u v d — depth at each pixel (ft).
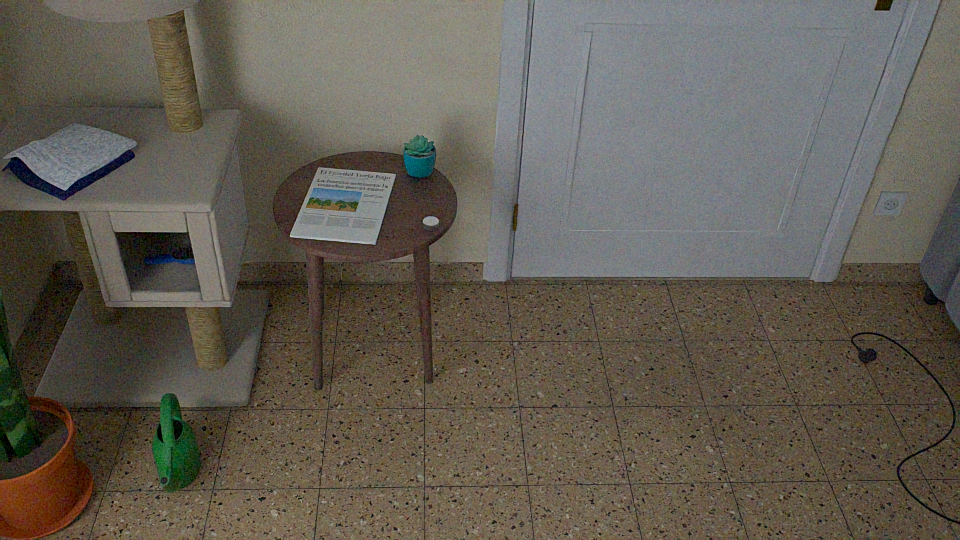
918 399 8.044
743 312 8.854
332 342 8.274
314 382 7.766
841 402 7.974
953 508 7.136
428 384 7.920
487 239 8.739
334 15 7.211
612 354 8.315
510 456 7.342
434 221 6.955
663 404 7.861
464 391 7.875
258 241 8.614
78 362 7.782
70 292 8.643
